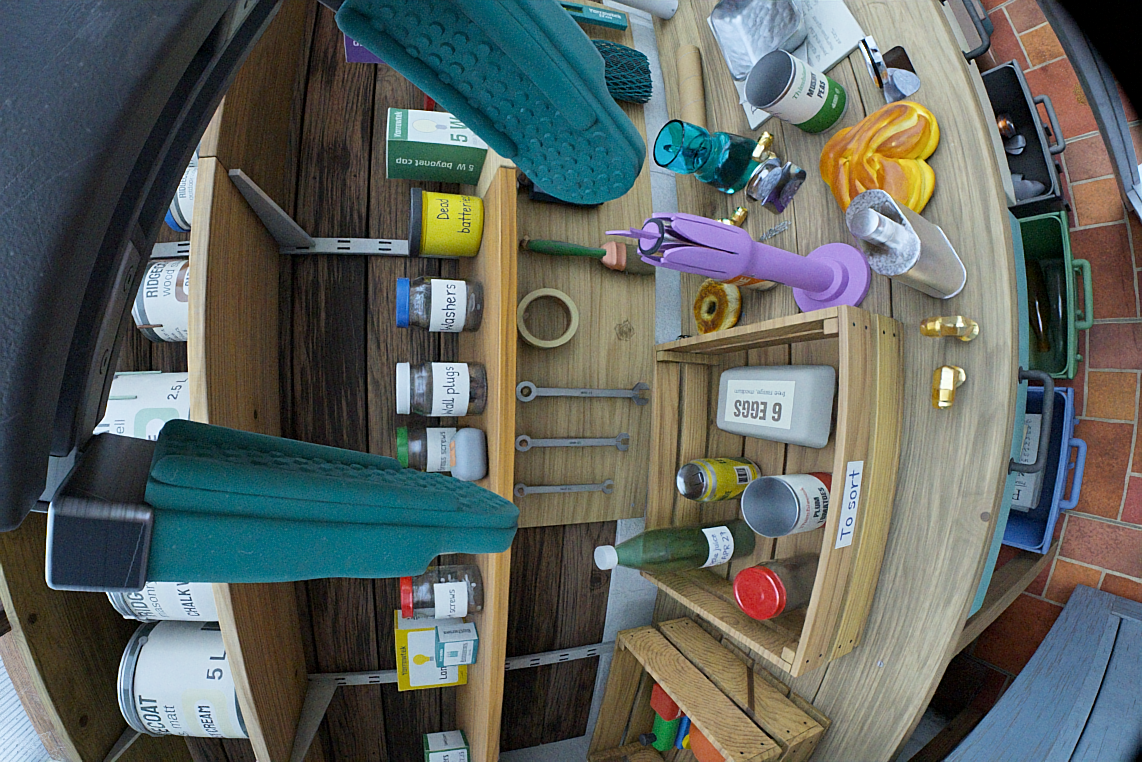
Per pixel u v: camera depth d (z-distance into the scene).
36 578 0.347
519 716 0.730
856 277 0.325
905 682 0.259
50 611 0.360
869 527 0.295
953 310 0.236
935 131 0.197
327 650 0.636
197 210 0.299
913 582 0.275
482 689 0.452
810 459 0.404
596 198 0.089
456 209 0.397
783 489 0.413
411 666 0.541
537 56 0.050
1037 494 0.415
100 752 0.376
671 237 0.300
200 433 0.058
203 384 0.322
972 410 0.228
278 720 0.436
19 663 0.503
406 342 0.592
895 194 0.244
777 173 0.381
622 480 0.672
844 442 0.275
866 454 0.283
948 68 0.164
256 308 0.446
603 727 0.606
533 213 0.581
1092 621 0.227
